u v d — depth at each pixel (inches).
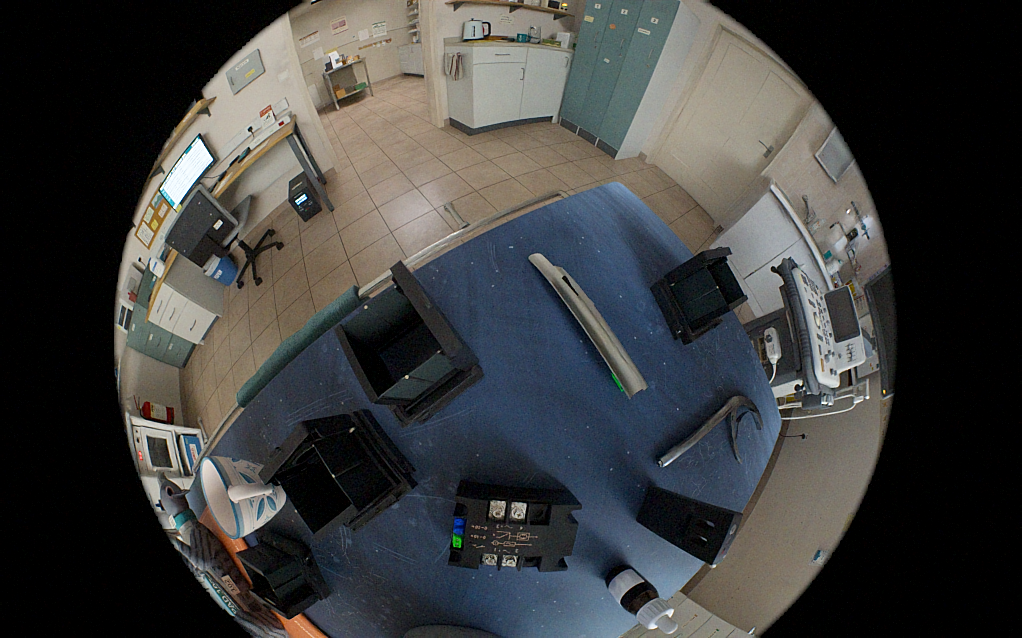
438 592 5.65
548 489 7.46
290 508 5.93
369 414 7.67
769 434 8.38
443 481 7.40
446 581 5.92
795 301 14.09
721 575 18.12
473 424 8.14
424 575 5.92
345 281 41.91
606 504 7.39
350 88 83.08
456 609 5.35
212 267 29.36
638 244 11.39
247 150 18.98
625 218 11.98
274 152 29.47
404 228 46.68
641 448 8.15
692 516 4.59
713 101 27.28
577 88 49.37
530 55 36.16
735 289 7.74
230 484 3.02
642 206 12.63
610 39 24.40
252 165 26.28
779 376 20.63
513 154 58.34
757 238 36.77
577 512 7.27
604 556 6.57
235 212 26.99
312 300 40.19
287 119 21.31
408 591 5.48
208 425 26.12
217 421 27.55
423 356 8.75
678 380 9.15
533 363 8.97
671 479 7.71
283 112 22.27
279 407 7.41
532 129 65.80
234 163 19.44
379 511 6.07
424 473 7.43
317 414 7.61
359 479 5.27
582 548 6.73
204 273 27.70
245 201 28.14
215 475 3.20
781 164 20.52
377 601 4.93
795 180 18.90
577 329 9.52
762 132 20.23
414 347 8.83
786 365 19.66
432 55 33.95
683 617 10.18
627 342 9.52
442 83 46.43
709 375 9.34
